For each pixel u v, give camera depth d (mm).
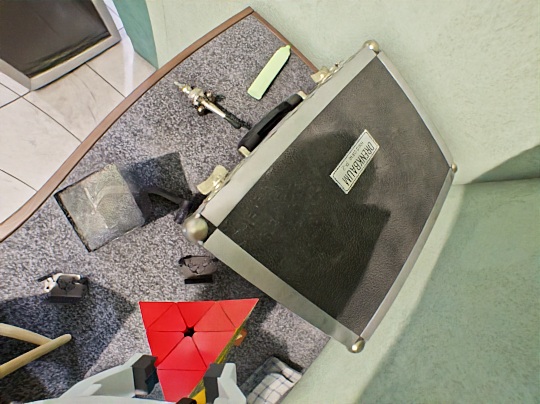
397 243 288
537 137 257
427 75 288
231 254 205
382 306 280
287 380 361
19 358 200
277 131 220
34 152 785
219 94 334
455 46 235
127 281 289
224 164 340
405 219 294
